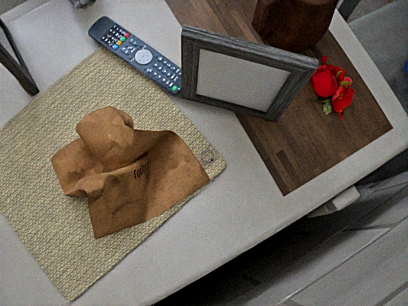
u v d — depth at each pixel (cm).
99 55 68.9
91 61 68.6
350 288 46.2
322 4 53.9
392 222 63.8
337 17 73.3
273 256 103.7
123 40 67.6
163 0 72.2
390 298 36.5
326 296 48.7
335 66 65.8
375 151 67.9
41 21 70.4
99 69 68.4
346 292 45.7
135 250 62.7
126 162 60.1
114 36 67.6
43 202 63.2
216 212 64.5
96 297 60.9
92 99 67.2
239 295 80.0
